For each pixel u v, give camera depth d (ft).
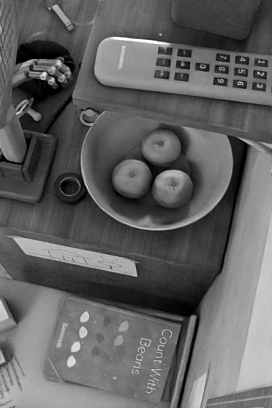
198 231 4.056
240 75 2.167
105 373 4.802
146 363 4.821
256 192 3.161
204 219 4.074
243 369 2.309
